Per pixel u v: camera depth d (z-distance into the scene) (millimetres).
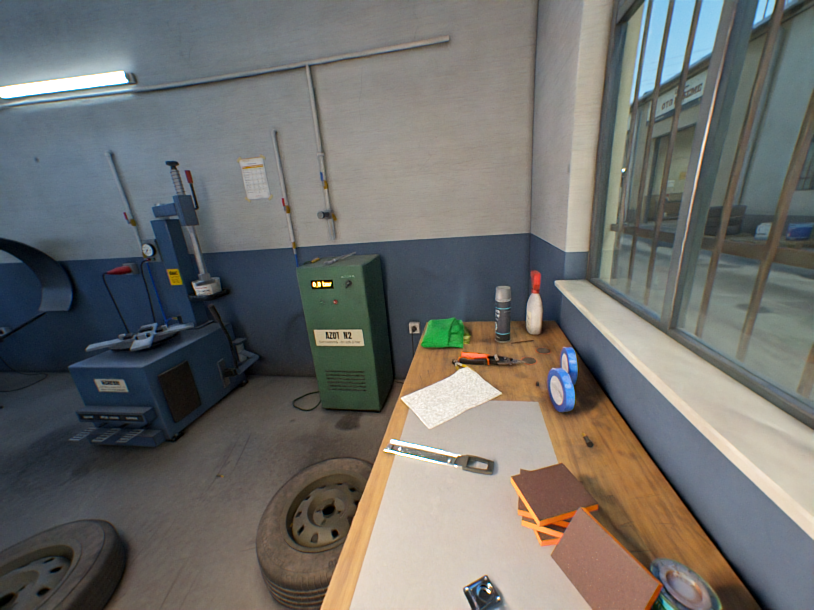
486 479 701
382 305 2434
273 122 2316
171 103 2402
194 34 2228
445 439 831
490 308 2469
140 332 2374
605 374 998
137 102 2445
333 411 2425
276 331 2874
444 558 551
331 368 2292
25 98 2591
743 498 505
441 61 2023
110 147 2597
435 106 2107
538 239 1976
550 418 877
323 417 2362
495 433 838
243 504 1691
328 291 2107
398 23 2001
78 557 1331
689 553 537
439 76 2050
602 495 643
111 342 2228
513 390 1020
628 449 751
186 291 2609
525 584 506
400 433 869
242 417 2435
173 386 2209
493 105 2049
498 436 826
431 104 2107
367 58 2089
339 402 2374
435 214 2323
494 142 2113
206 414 2510
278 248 2621
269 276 2713
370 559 559
